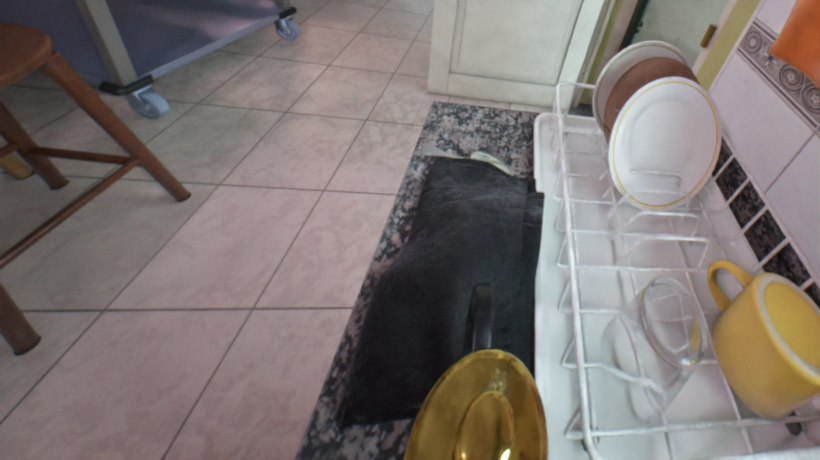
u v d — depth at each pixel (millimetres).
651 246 440
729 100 622
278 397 748
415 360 286
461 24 1514
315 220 1068
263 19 1582
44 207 932
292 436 709
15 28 708
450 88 1668
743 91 592
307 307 887
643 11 1617
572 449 273
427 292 311
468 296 312
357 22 2049
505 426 163
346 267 983
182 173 1091
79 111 1181
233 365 772
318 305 896
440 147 497
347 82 1607
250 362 782
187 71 1437
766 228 476
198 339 793
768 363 287
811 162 450
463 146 508
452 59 1601
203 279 885
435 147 489
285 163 1201
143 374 730
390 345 289
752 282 327
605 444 280
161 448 659
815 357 281
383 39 1967
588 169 524
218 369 761
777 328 293
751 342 301
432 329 301
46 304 782
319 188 1155
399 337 295
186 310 829
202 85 1395
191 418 697
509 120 578
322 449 246
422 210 390
